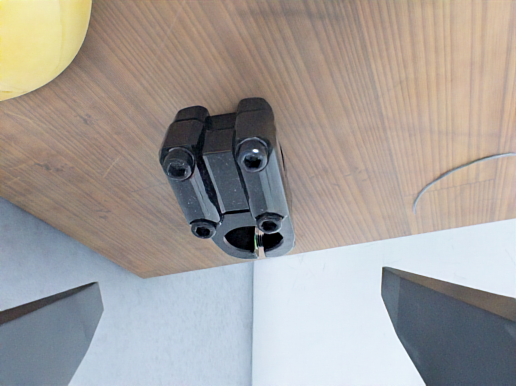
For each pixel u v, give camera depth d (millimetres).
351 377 471
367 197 232
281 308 549
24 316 91
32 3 90
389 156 201
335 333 504
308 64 156
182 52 152
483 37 145
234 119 173
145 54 153
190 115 170
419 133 187
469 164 202
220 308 482
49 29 97
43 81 110
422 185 221
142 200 239
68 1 98
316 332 514
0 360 84
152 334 357
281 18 140
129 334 330
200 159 159
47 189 231
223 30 144
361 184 221
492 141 190
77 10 102
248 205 171
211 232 177
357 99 170
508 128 183
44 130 190
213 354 445
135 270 326
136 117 181
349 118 179
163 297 383
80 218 258
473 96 168
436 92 166
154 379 347
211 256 301
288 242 213
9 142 197
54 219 259
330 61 154
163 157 158
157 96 171
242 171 155
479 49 149
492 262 474
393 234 268
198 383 407
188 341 406
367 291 514
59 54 105
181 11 138
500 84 162
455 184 219
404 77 160
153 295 370
